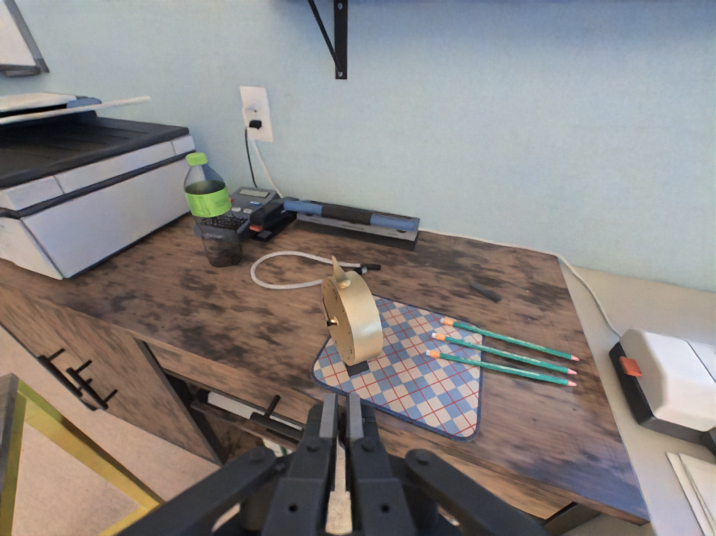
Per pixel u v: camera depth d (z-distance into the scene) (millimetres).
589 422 337
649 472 315
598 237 587
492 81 505
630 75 445
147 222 620
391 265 572
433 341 421
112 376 696
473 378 375
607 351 442
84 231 514
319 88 607
